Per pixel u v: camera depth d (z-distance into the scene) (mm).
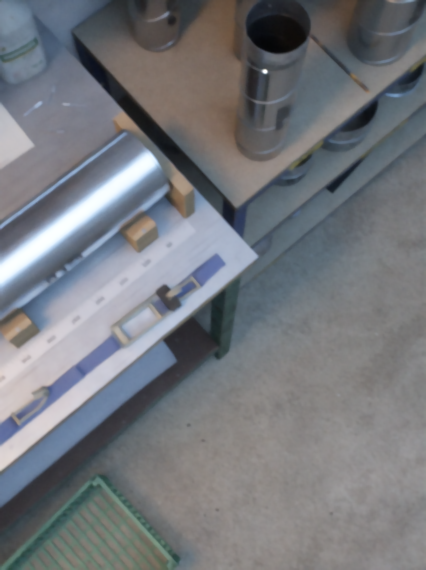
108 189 1109
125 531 1972
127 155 1120
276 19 1139
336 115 1426
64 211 1095
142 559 1949
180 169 1762
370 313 2143
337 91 1440
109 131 1301
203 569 1949
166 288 1187
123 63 1452
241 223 1496
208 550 1962
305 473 2018
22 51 1250
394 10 1294
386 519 1988
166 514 1985
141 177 1124
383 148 2146
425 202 2241
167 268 1232
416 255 2194
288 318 2136
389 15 1309
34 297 1216
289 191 1749
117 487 2003
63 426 1770
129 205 1131
